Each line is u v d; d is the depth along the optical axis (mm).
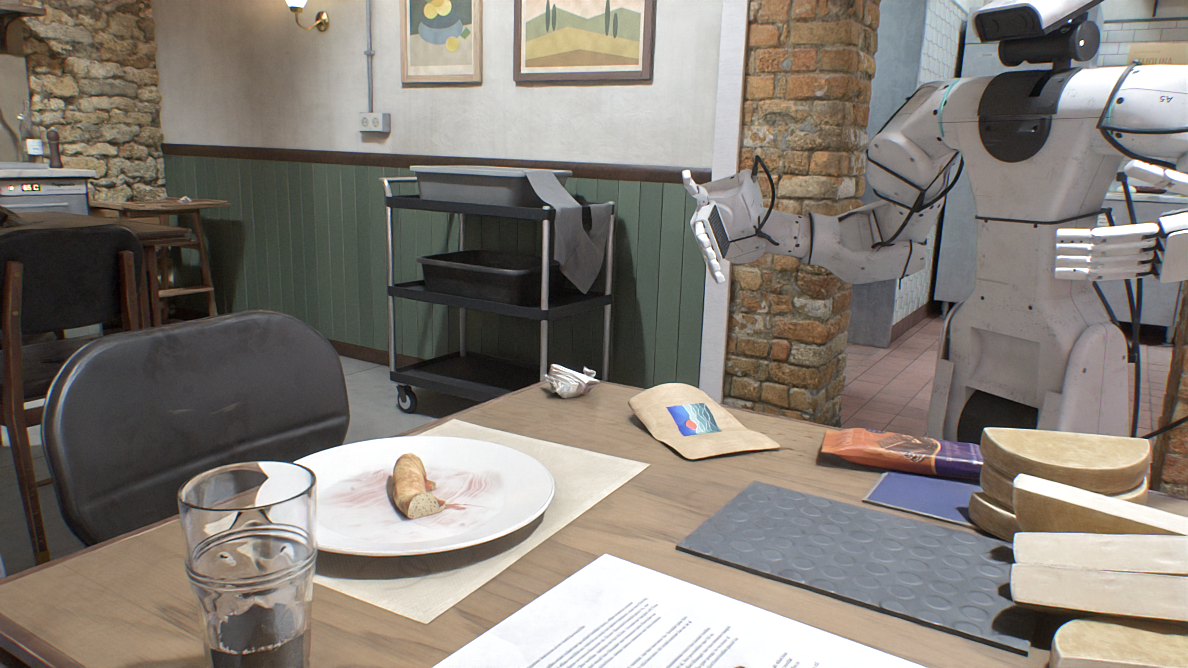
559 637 592
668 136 3144
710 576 684
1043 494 696
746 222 1391
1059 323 1081
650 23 3077
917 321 5615
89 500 936
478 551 712
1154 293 5102
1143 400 3977
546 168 3439
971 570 699
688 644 588
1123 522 663
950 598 654
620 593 653
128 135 4636
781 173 2954
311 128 4154
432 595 641
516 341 3692
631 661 567
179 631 584
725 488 863
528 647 579
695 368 3240
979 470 882
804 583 669
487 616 615
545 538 739
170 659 553
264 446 1162
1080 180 1037
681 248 3184
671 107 3118
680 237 3179
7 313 2025
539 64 3375
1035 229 1076
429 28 3640
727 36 2940
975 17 1093
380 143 3926
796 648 588
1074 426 1084
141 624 591
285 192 4323
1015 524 749
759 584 674
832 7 2771
